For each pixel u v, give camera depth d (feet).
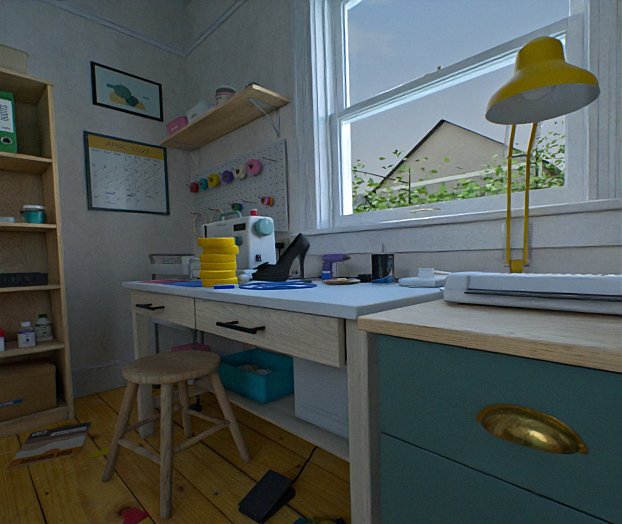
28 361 5.220
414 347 1.534
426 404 1.509
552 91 1.861
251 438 4.419
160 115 6.784
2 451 4.231
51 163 4.880
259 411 4.024
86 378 5.962
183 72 7.137
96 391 6.069
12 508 3.239
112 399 5.768
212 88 6.482
